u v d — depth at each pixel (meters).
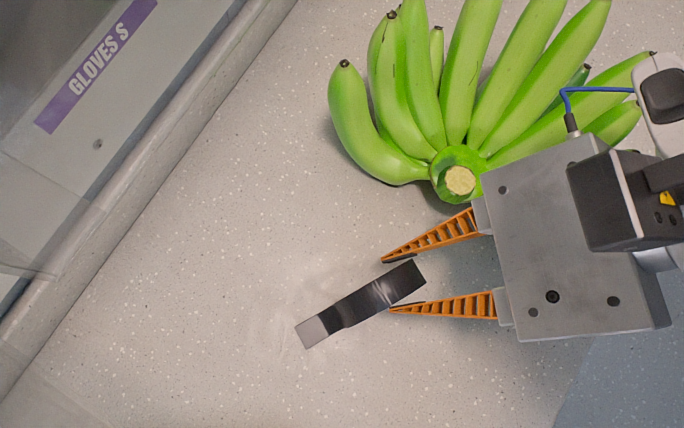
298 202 0.470
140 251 0.458
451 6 0.524
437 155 0.432
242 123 0.490
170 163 0.462
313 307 0.446
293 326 0.442
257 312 0.445
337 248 0.459
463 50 0.389
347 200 0.471
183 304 0.446
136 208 0.450
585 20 0.345
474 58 0.391
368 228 0.464
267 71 0.504
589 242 0.199
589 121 0.373
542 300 0.280
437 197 0.472
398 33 0.368
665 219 0.194
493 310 0.322
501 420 0.423
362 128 0.419
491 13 0.366
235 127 0.489
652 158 0.205
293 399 0.427
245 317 0.444
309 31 0.516
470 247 0.460
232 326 0.442
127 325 0.442
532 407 0.426
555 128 0.388
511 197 0.301
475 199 0.335
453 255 0.458
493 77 0.405
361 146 0.433
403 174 0.447
